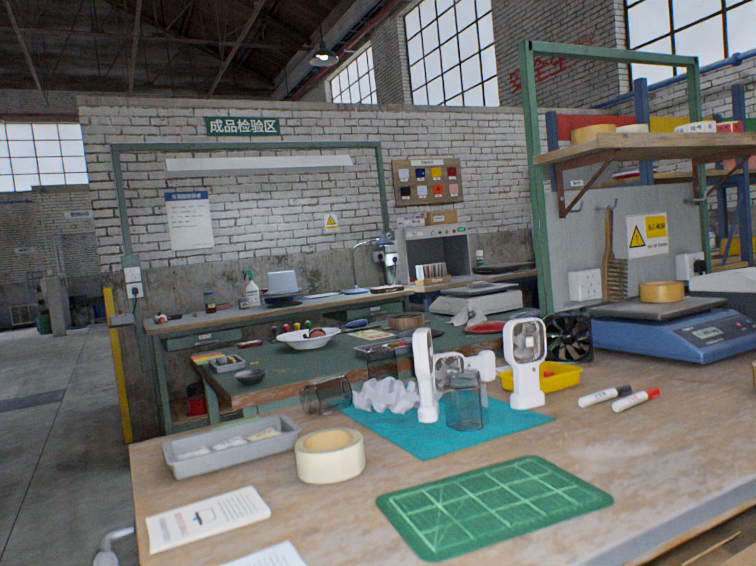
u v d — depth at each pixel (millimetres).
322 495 776
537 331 1063
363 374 1575
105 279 3698
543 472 769
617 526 619
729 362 1228
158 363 3177
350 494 770
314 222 4370
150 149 3429
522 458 824
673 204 1795
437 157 4885
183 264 3926
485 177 5131
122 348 3753
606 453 815
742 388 1044
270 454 949
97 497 2916
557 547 591
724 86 4918
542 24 6746
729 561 1071
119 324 3180
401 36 9855
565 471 765
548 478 749
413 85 9894
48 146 14629
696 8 5220
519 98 7268
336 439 902
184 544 681
